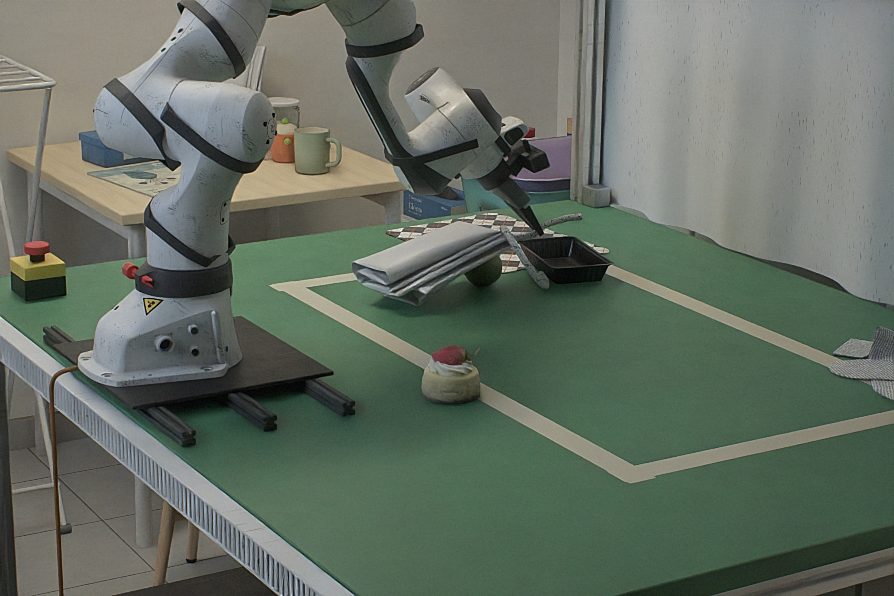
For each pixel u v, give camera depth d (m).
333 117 5.006
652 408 2.671
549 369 2.822
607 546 2.231
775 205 3.364
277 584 2.208
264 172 4.375
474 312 3.081
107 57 4.665
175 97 2.625
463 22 5.125
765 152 3.361
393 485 2.397
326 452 2.500
